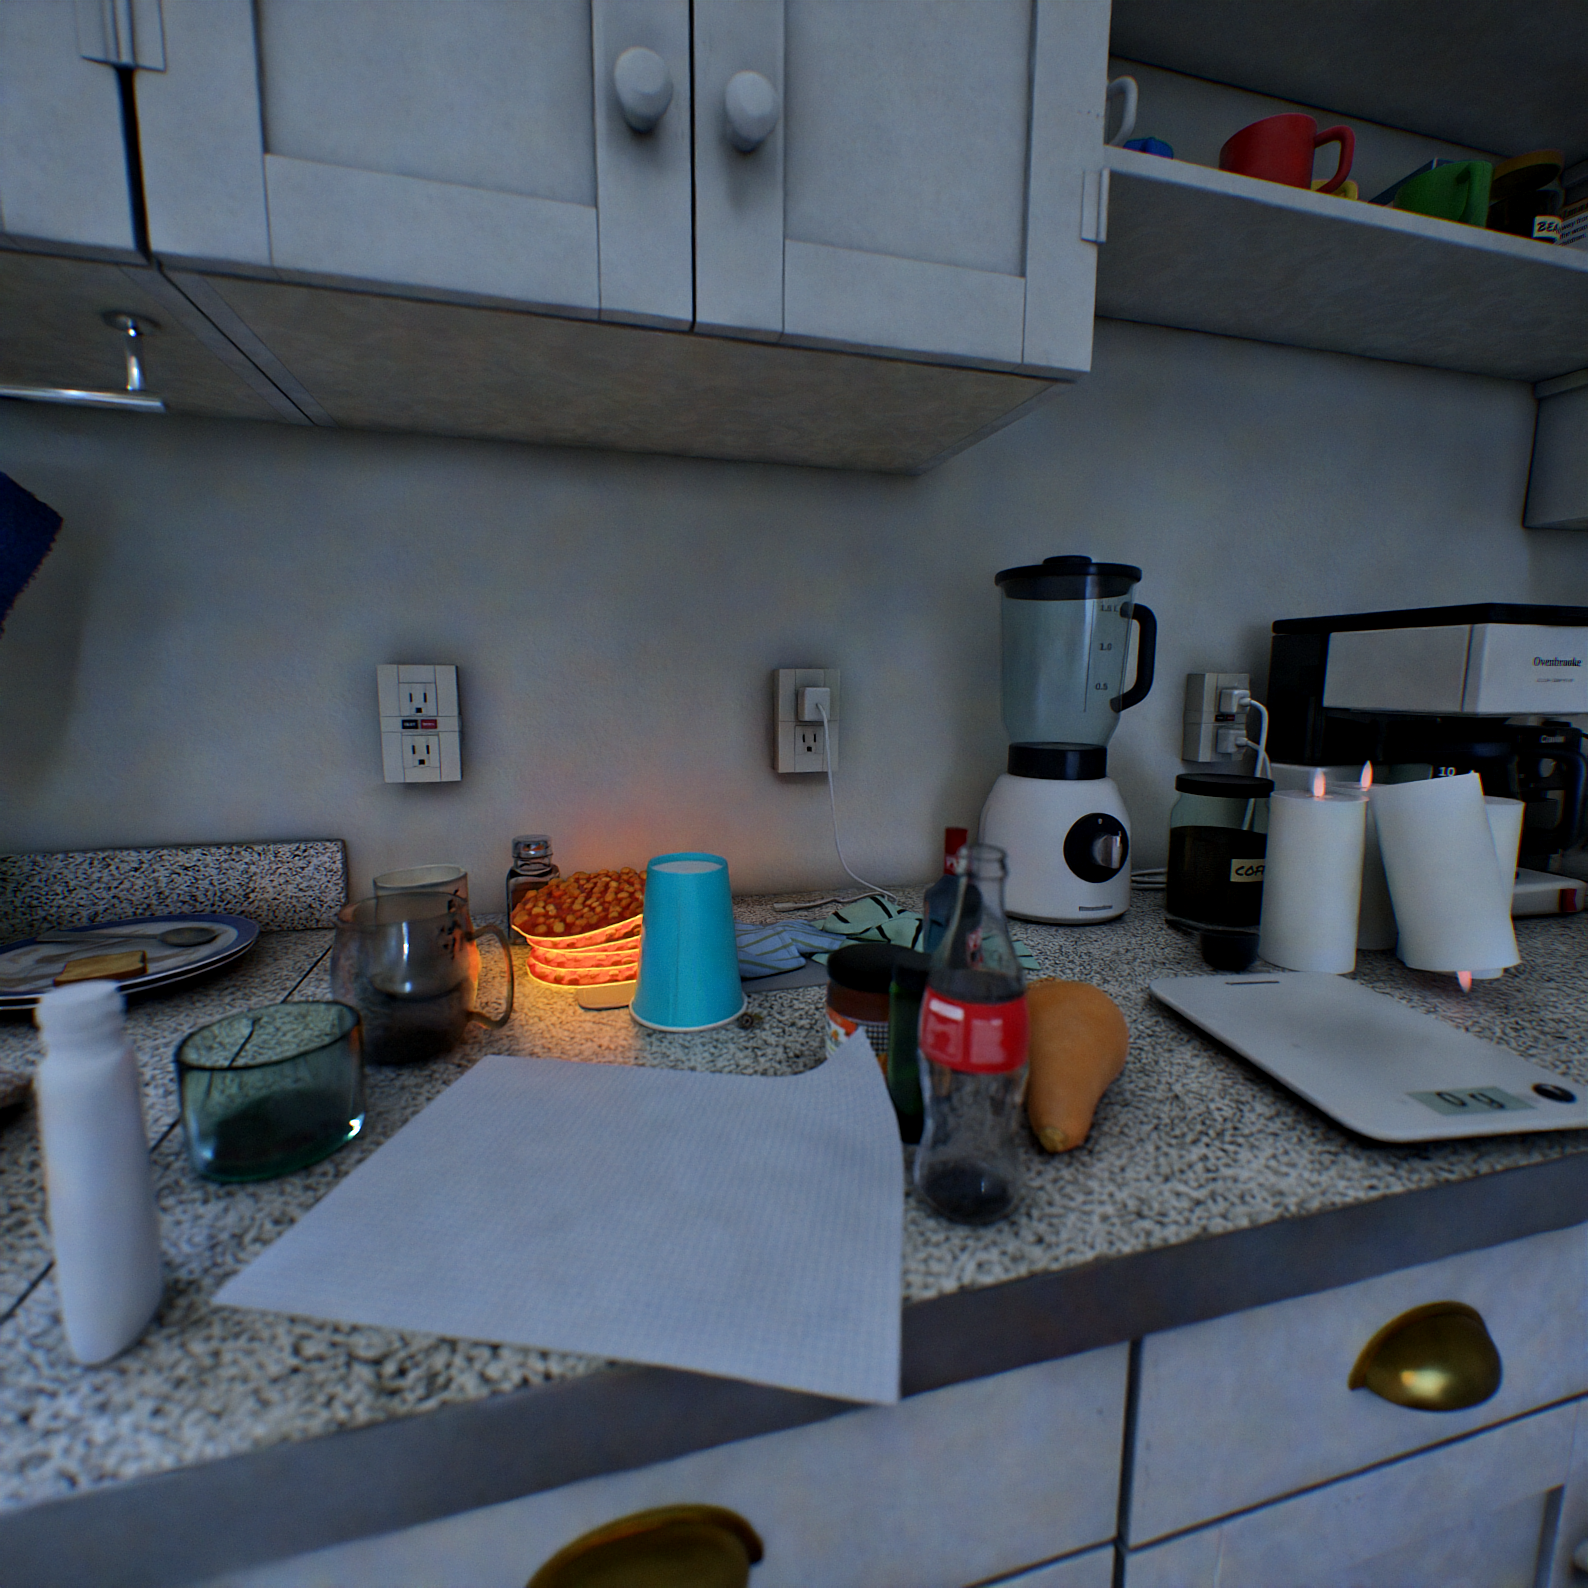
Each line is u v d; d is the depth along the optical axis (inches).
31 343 22.26
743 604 34.78
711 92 20.15
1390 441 43.20
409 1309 12.53
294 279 18.75
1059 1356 13.66
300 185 18.09
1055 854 31.71
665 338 21.60
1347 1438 17.36
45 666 28.29
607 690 33.70
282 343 22.12
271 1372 11.41
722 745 35.38
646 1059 20.81
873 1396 11.17
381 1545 11.71
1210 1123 18.01
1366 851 29.36
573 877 28.84
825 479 35.03
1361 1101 17.66
